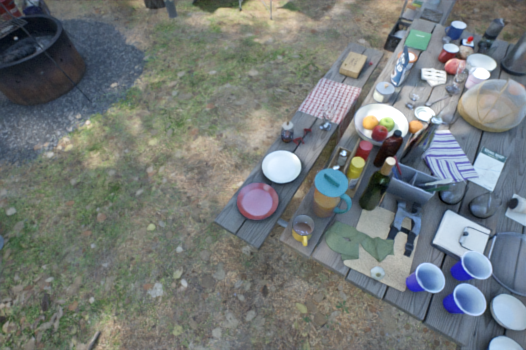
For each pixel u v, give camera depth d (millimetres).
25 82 2595
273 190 1631
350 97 2017
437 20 2889
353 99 2006
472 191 1251
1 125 2678
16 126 2657
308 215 1146
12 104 2830
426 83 1621
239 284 1815
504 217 1502
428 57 1739
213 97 2719
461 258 1017
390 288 1061
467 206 1215
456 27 1825
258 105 2631
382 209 1224
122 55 3157
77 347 1667
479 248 1095
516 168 1654
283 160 1755
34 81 2621
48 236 2052
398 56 1652
